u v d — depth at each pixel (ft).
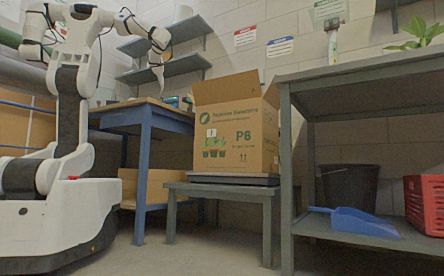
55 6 4.386
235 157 4.403
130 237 4.862
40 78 5.839
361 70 2.816
